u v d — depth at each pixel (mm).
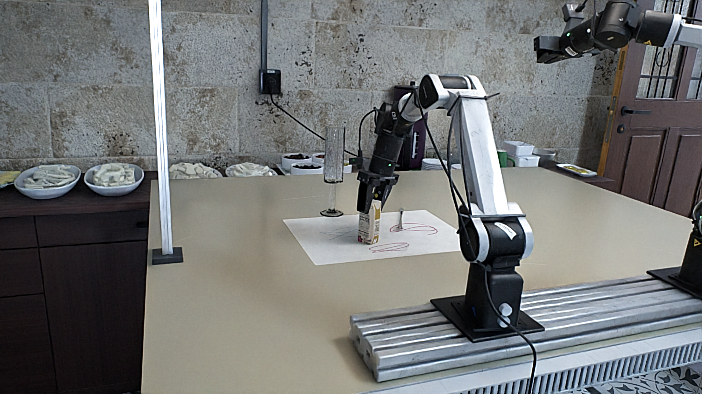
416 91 976
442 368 736
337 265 1074
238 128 2217
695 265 948
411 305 922
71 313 1803
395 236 1257
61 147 2007
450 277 1045
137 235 1802
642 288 945
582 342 822
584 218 1479
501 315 756
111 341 1880
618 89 2556
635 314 848
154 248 1110
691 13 2598
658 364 839
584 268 1125
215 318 845
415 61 2394
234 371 712
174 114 2110
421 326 783
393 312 813
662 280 980
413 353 710
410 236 1263
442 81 874
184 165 1998
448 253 1169
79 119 2001
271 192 1571
